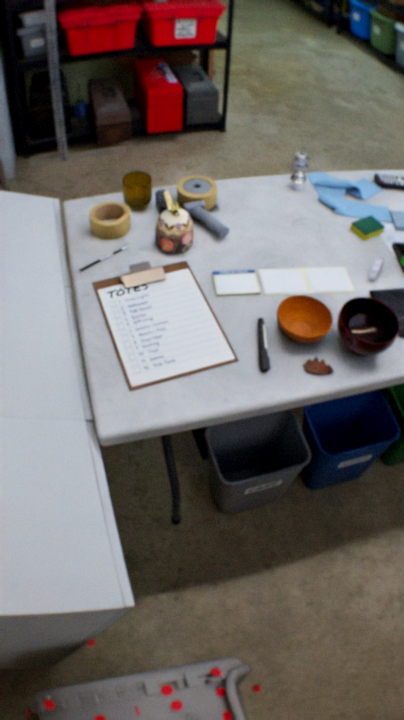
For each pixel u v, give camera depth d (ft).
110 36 7.828
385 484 5.699
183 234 4.103
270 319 3.853
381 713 4.073
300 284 4.074
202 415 3.361
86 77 12.015
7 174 8.987
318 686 4.336
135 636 4.662
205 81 9.544
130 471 5.750
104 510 3.067
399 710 4.068
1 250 4.128
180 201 4.570
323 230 4.504
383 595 4.912
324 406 5.307
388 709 4.094
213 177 9.128
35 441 3.174
